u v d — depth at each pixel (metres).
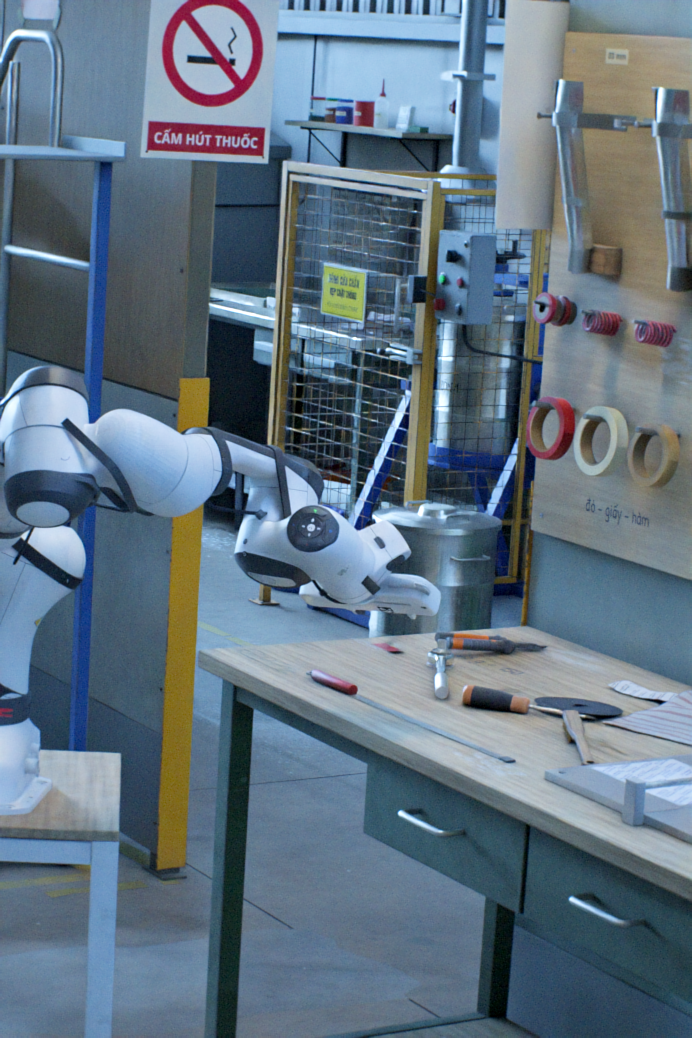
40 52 6.244
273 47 5.659
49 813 3.739
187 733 5.848
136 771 5.947
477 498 9.055
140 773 5.930
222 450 3.626
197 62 5.575
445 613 7.676
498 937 4.632
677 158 4.061
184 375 5.696
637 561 4.330
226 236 10.653
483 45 9.373
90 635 5.782
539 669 4.304
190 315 5.677
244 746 4.299
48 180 6.228
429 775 3.730
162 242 5.746
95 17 5.989
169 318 5.731
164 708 5.808
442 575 7.655
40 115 6.255
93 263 5.639
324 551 3.659
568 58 4.436
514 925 4.700
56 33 6.166
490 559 7.743
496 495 8.253
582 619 4.496
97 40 5.984
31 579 3.759
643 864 3.316
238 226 10.673
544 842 3.536
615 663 4.379
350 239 10.474
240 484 3.784
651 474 4.290
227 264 10.678
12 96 5.984
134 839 5.969
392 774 3.855
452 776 3.681
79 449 3.493
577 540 4.469
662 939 3.324
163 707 5.809
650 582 4.332
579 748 3.763
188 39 5.555
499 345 8.389
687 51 4.166
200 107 5.597
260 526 3.725
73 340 6.141
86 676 5.794
